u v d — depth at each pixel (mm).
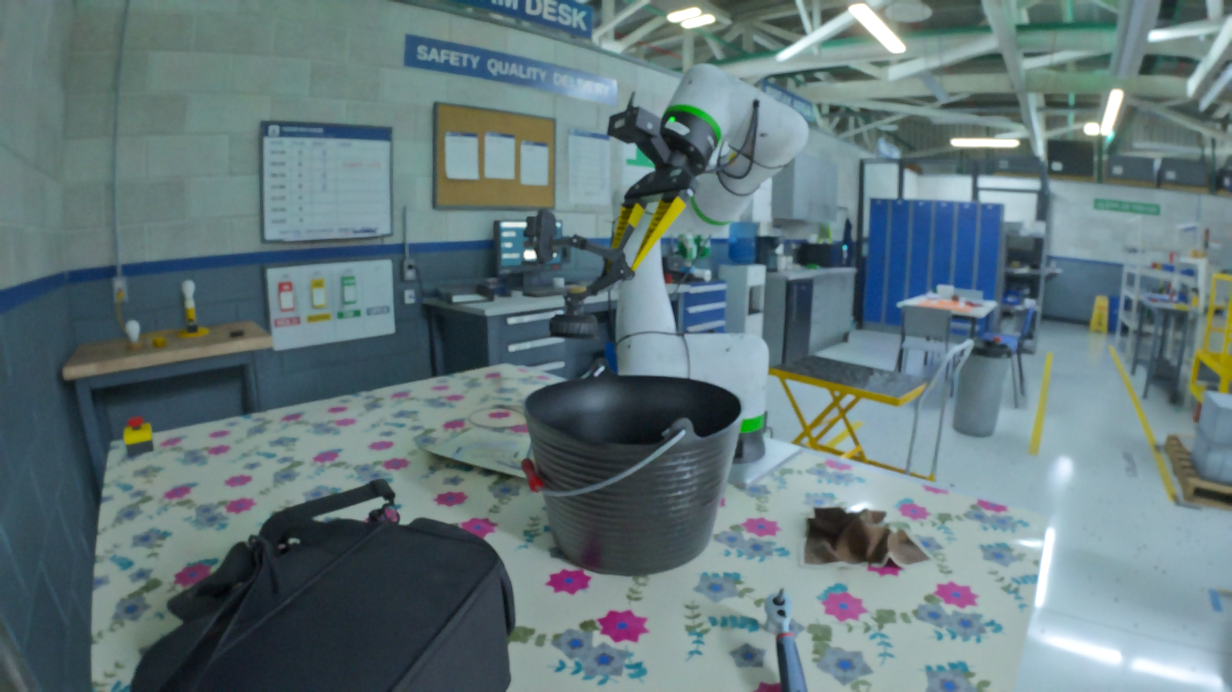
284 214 2377
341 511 877
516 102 3296
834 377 2488
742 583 725
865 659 556
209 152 2068
